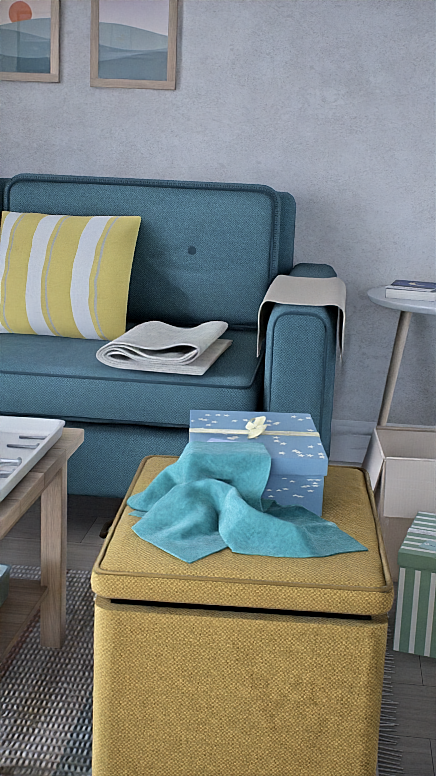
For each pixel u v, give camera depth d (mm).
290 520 1648
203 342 2474
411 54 3056
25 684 1930
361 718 1487
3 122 3233
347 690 1479
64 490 2013
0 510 1592
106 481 2525
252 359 2657
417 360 3243
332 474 1892
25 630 2133
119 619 1478
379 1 3035
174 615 1471
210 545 1534
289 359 2390
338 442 3311
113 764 1528
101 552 1528
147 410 2437
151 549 1521
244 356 2657
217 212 2901
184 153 3190
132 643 1485
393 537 2420
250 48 3104
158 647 1483
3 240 2881
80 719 1825
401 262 3185
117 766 1528
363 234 3181
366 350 3254
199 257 2934
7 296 2795
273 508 1647
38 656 2032
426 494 2378
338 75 3091
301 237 3204
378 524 1682
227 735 1506
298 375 2396
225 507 1587
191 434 1745
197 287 2952
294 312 2376
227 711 1498
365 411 3295
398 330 3037
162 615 1473
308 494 1659
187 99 3155
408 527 2413
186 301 2963
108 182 2951
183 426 2445
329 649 1467
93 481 2528
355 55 3074
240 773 1518
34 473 1763
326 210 3178
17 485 1702
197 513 1580
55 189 2957
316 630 1463
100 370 2463
